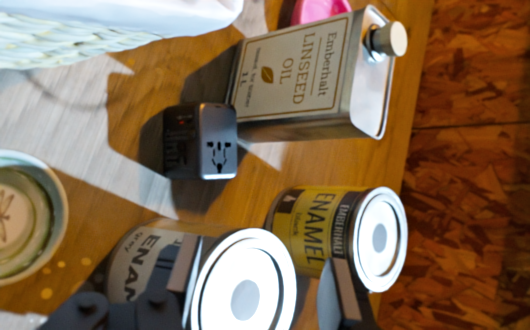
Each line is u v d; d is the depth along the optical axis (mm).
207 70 506
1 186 350
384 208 533
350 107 405
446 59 862
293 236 536
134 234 425
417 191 797
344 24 437
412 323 717
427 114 843
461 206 739
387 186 780
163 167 462
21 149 369
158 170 459
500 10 830
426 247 749
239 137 526
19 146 368
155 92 458
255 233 379
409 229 779
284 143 594
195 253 167
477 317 663
